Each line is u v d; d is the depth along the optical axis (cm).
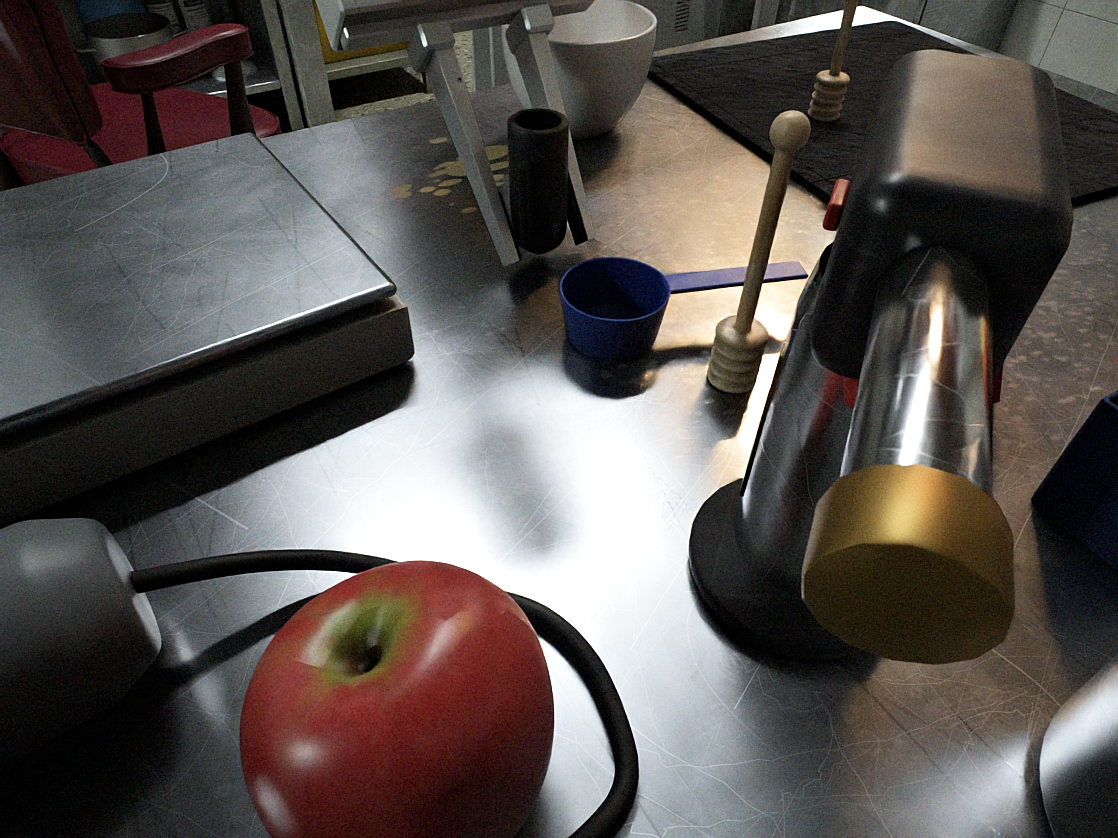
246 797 19.0
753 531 21.5
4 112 123.0
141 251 29.7
